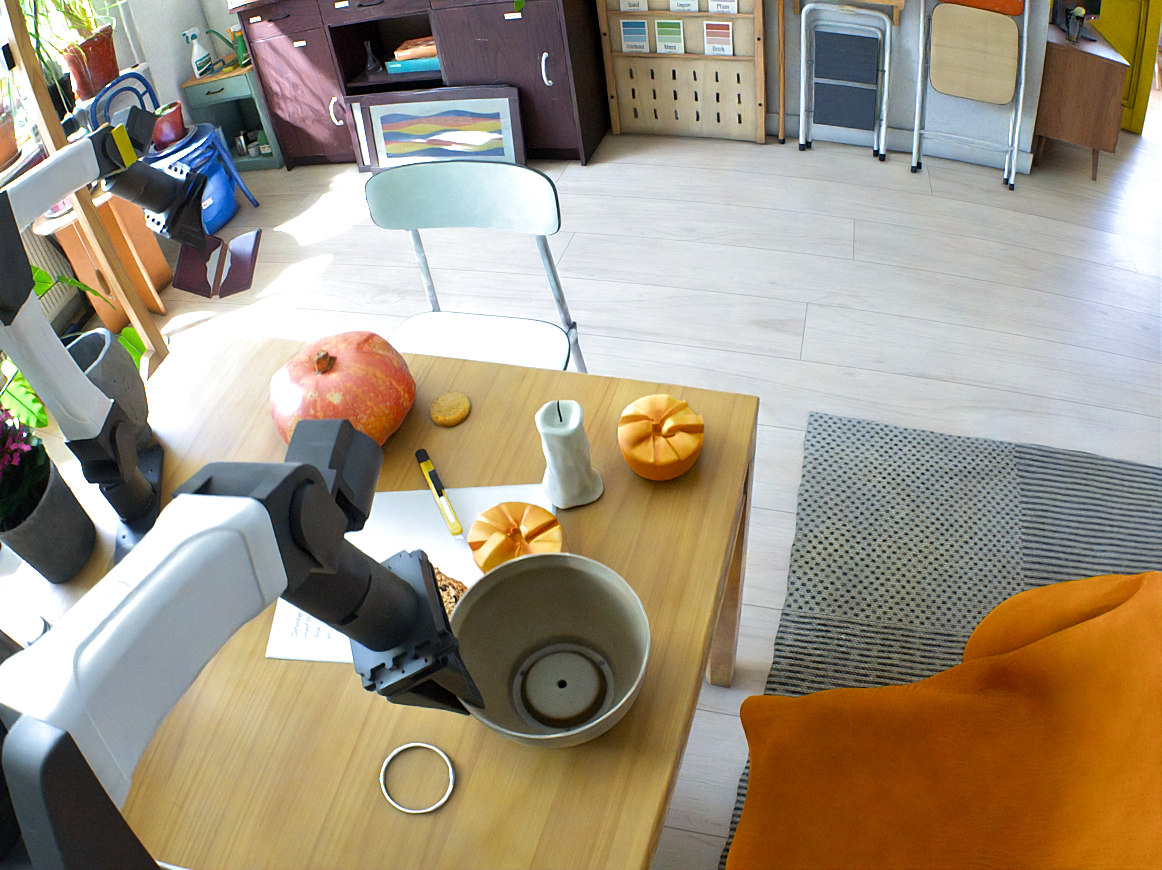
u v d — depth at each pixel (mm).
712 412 844
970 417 1746
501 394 901
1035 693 748
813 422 1790
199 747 614
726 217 2436
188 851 534
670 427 761
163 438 923
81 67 2193
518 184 1215
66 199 2002
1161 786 467
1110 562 1394
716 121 2776
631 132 2923
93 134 683
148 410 901
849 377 1886
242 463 389
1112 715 596
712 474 786
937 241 2256
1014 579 1420
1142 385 1737
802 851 744
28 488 713
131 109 772
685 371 1963
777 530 1604
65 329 2592
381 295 2355
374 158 2899
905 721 816
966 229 2293
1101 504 1501
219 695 655
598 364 2016
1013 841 651
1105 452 1607
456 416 871
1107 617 629
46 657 217
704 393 865
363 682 494
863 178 2552
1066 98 2266
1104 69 2096
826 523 1592
